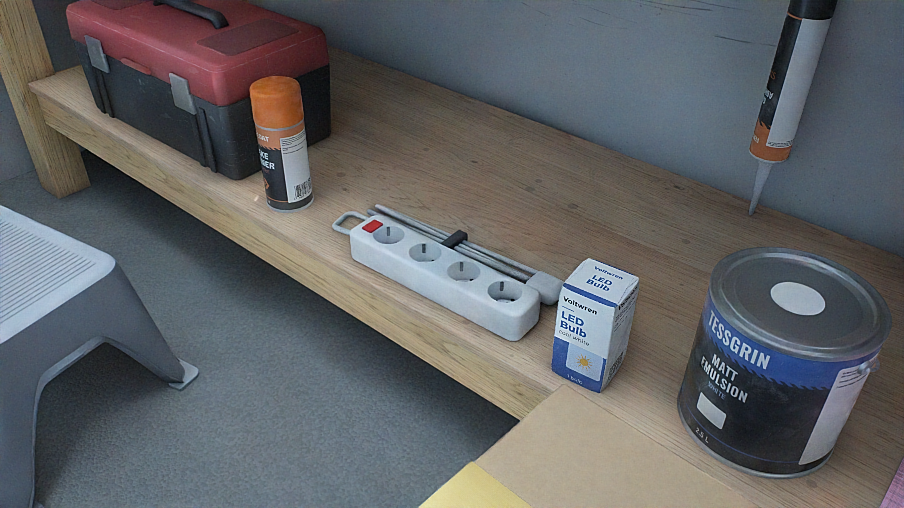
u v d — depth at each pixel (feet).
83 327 3.137
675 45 3.632
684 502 1.486
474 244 3.190
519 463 1.558
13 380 2.918
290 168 3.310
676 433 2.434
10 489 3.019
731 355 2.148
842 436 2.430
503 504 1.477
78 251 3.308
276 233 3.355
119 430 3.443
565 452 1.581
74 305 3.082
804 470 2.289
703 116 3.703
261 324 4.026
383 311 3.114
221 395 3.620
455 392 3.649
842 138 3.319
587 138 4.222
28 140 4.841
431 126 4.130
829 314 2.136
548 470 1.545
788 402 2.108
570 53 4.042
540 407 1.680
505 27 4.247
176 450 3.356
